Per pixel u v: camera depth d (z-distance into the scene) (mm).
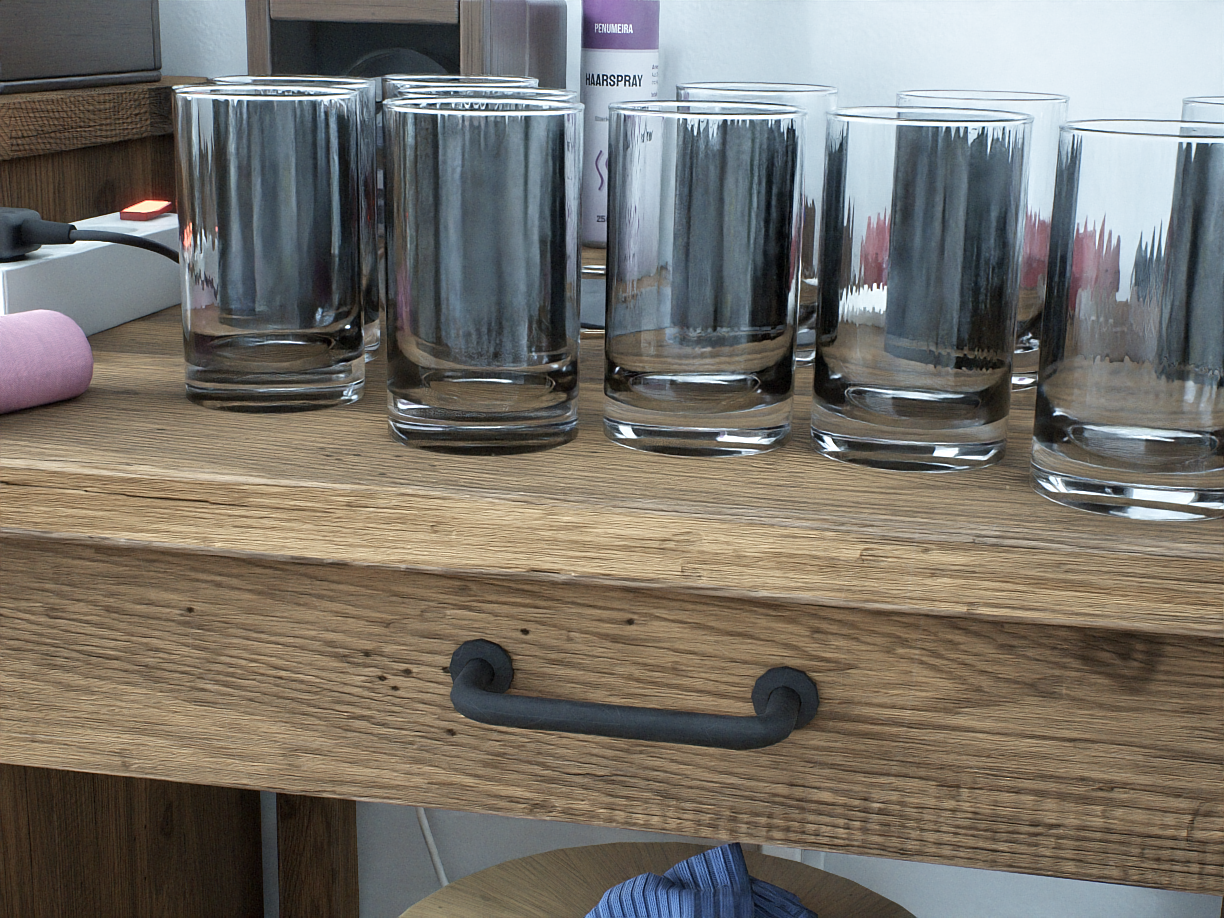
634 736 582
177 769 665
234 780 661
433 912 929
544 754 633
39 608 659
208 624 647
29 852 1036
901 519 567
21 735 675
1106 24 1150
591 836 1375
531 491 590
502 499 588
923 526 564
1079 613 559
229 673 650
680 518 577
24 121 958
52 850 1064
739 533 574
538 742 632
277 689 648
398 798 649
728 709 614
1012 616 563
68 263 811
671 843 1009
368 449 640
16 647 665
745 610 604
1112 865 601
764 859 993
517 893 950
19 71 1011
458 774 642
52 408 692
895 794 610
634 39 1121
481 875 969
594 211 1153
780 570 575
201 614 646
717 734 575
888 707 603
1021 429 689
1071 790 597
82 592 654
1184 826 593
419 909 932
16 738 676
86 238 771
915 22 1173
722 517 574
